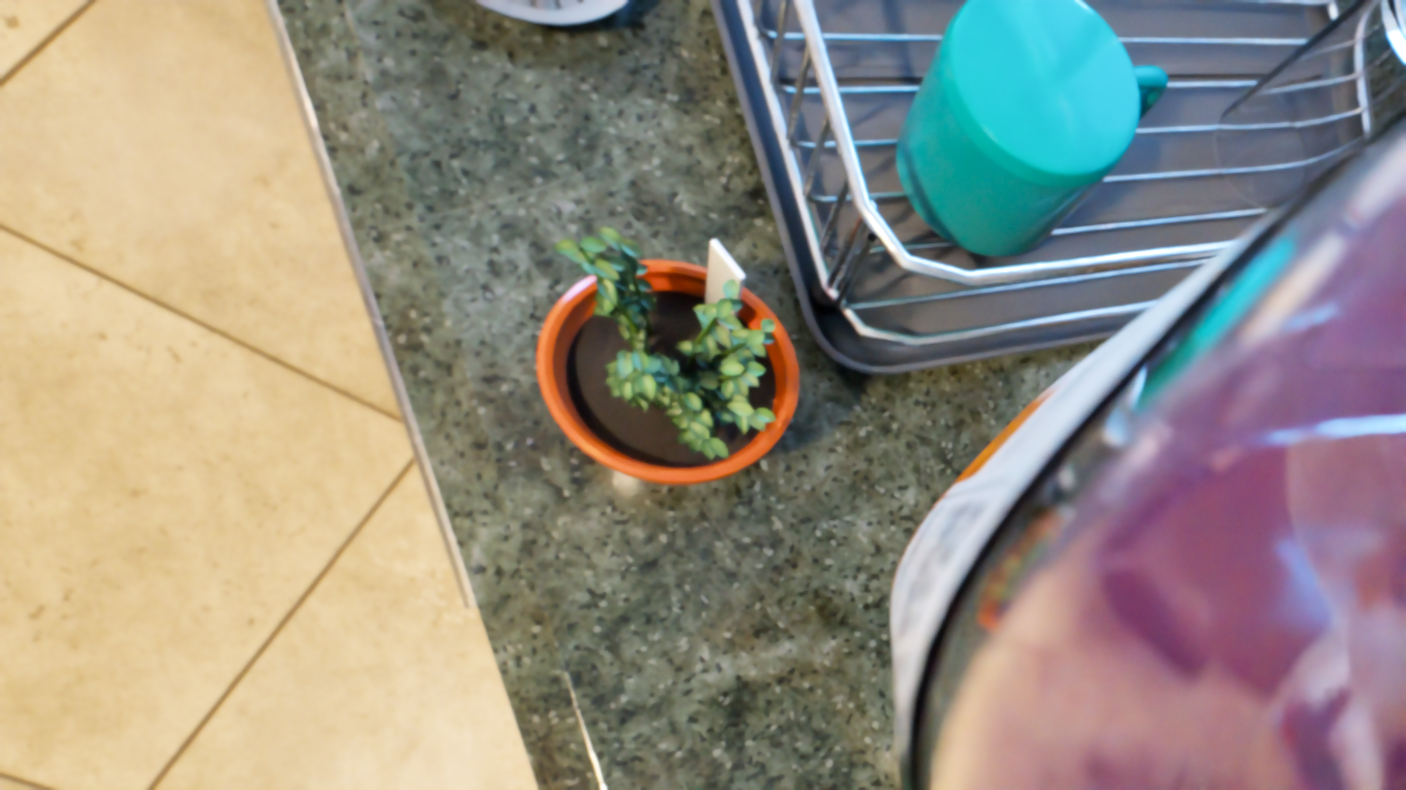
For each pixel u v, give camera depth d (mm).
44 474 930
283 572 1011
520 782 1100
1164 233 532
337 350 1046
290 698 1007
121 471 957
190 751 967
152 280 977
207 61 1010
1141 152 528
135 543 958
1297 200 78
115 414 957
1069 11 381
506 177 385
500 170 384
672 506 406
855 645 439
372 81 366
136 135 979
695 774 403
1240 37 567
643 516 400
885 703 444
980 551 64
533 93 392
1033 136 369
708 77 425
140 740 950
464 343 374
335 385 1043
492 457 377
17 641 914
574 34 400
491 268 380
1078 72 381
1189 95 546
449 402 375
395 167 368
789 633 425
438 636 1072
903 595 104
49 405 935
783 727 421
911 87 442
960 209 415
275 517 1011
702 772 405
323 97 366
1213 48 557
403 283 371
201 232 998
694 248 417
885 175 457
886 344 451
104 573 946
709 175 422
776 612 423
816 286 425
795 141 410
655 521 403
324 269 1045
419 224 370
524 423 382
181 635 970
